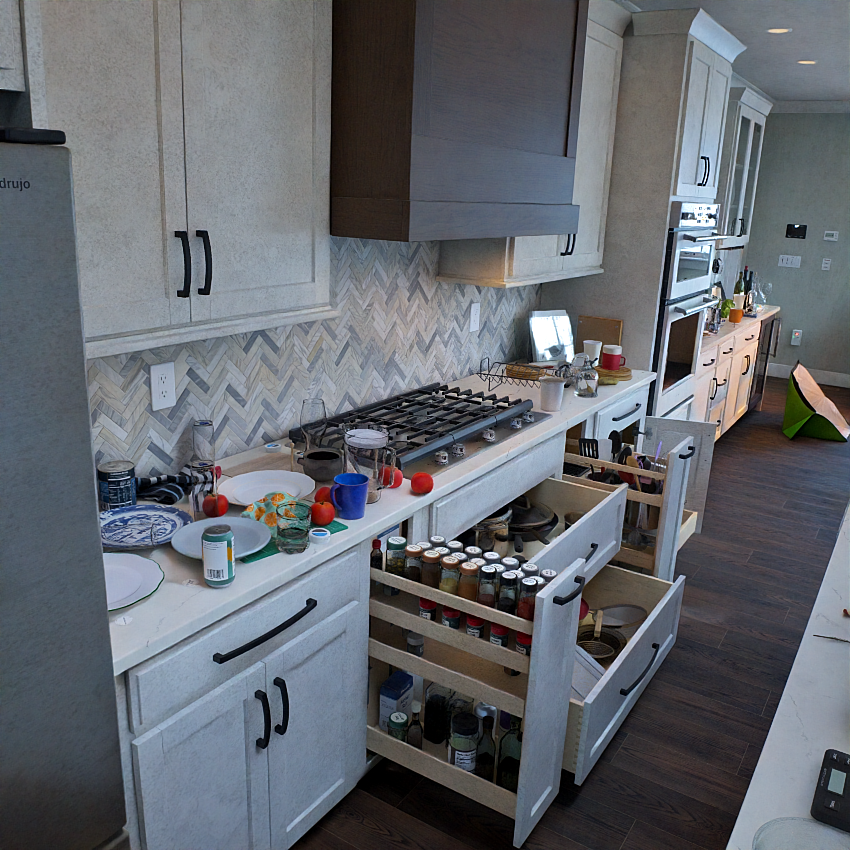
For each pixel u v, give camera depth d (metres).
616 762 2.511
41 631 1.124
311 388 2.685
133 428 2.095
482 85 2.207
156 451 2.175
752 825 1.055
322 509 1.924
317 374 2.697
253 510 1.921
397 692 2.255
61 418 1.089
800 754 1.198
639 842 2.193
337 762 2.105
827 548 4.161
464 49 2.097
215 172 1.773
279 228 1.977
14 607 1.081
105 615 1.216
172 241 1.699
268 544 1.835
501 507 2.712
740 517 4.533
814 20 4.326
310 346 2.639
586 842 2.188
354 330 2.824
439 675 2.045
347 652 2.028
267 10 1.805
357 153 2.057
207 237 1.744
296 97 1.938
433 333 3.279
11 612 1.078
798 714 1.295
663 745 2.597
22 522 1.068
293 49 1.898
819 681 1.388
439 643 2.214
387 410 2.967
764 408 7.004
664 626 2.786
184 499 2.080
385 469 2.211
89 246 1.544
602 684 2.220
